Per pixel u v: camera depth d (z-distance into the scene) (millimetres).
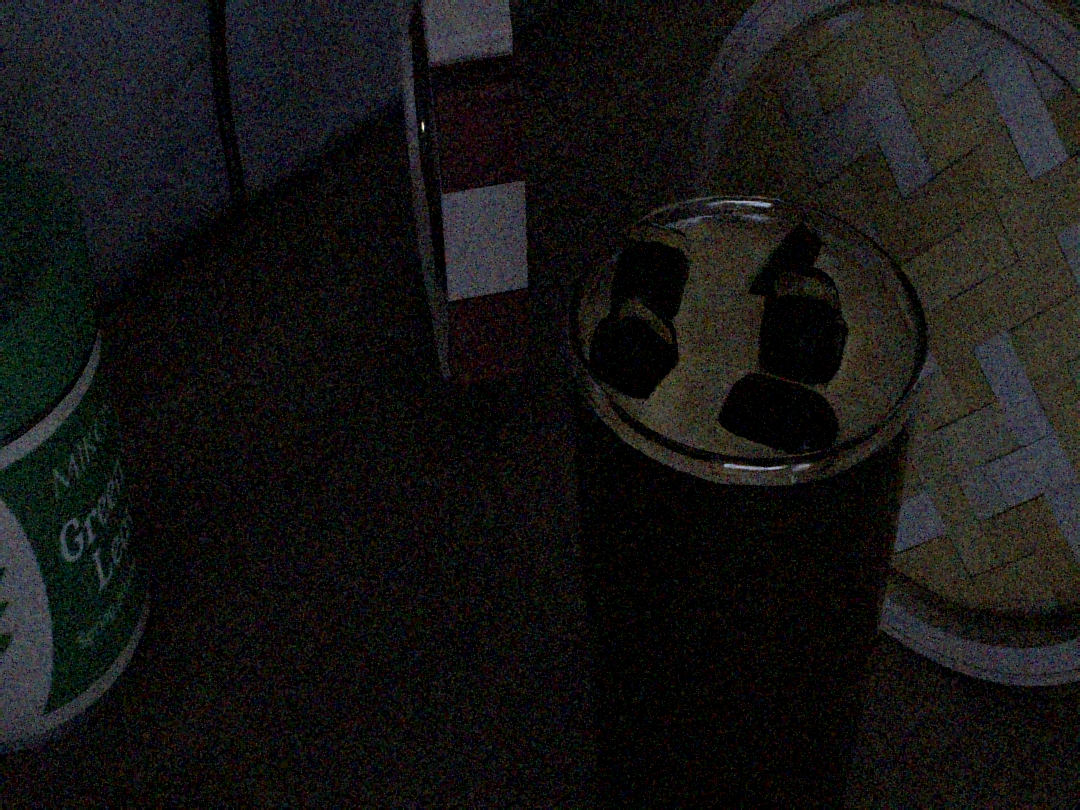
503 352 477
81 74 524
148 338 538
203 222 590
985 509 398
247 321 542
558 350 524
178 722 423
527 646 438
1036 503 385
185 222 583
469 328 470
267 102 593
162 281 560
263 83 588
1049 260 354
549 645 438
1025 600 403
